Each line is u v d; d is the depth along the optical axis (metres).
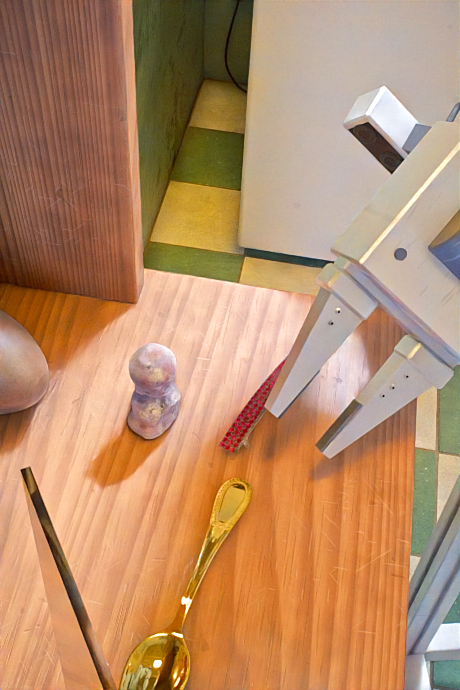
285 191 1.606
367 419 0.448
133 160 0.470
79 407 0.496
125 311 0.545
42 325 0.534
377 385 0.448
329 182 1.573
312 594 0.430
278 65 1.413
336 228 1.652
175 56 1.783
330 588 0.432
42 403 0.497
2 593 0.424
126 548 0.442
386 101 0.518
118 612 0.420
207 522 0.453
